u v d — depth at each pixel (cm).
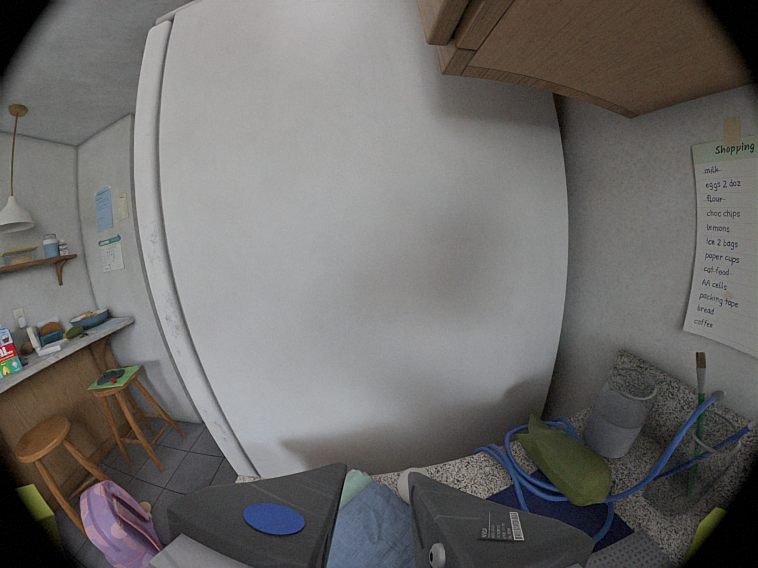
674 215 15.3
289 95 24.2
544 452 18.5
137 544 26.1
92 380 82.9
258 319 29.4
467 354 33.0
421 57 24.3
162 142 23.3
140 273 101.8
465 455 38.3
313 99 24.6
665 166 15.1
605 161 24.4
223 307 28.7
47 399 45.8
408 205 28.2
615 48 8.2
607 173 24.6
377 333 31.1
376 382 32.7
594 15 6.2
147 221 25.3
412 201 28.1
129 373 86.4
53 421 35.1
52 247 61.5
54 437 28.9
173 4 35.1
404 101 25.6
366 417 33.9
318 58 23.4
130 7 25.9
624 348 24.2
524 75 15.1
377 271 29.5
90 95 50.0
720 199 8.9
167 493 65.6
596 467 12.5
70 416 57.3
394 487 22.1
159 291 27.4
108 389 69.2
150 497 59.1
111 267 98.4
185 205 25.6
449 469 23.5
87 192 86.3
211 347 29.7
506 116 26.7
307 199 27.1
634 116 16.9
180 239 26.4
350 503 18.4
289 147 25.6
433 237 29.2
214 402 32.3
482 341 32.8
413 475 6.4
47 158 54.9
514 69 14.4
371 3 21.8
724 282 9.3
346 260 28.9
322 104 24.9
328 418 33.5
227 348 29.9
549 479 16.3
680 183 13.6
